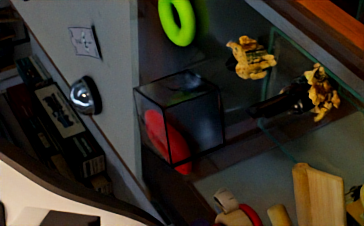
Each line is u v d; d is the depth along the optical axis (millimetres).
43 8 1400
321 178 570
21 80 3721
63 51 1366
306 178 585
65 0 1229
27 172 279
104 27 1076
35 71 3395
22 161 282
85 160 2867
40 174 281
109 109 1206
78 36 1221
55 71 3241
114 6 1001
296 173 586
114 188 2972
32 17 1521
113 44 1064
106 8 1037
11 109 3508
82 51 1230
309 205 596
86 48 1207
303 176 584
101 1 1047
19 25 6021
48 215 111
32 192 274
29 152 3243
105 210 285
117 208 287
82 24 1181
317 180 576
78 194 283
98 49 1145
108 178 2981
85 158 2875
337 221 573
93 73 1221
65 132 3004
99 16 1081
